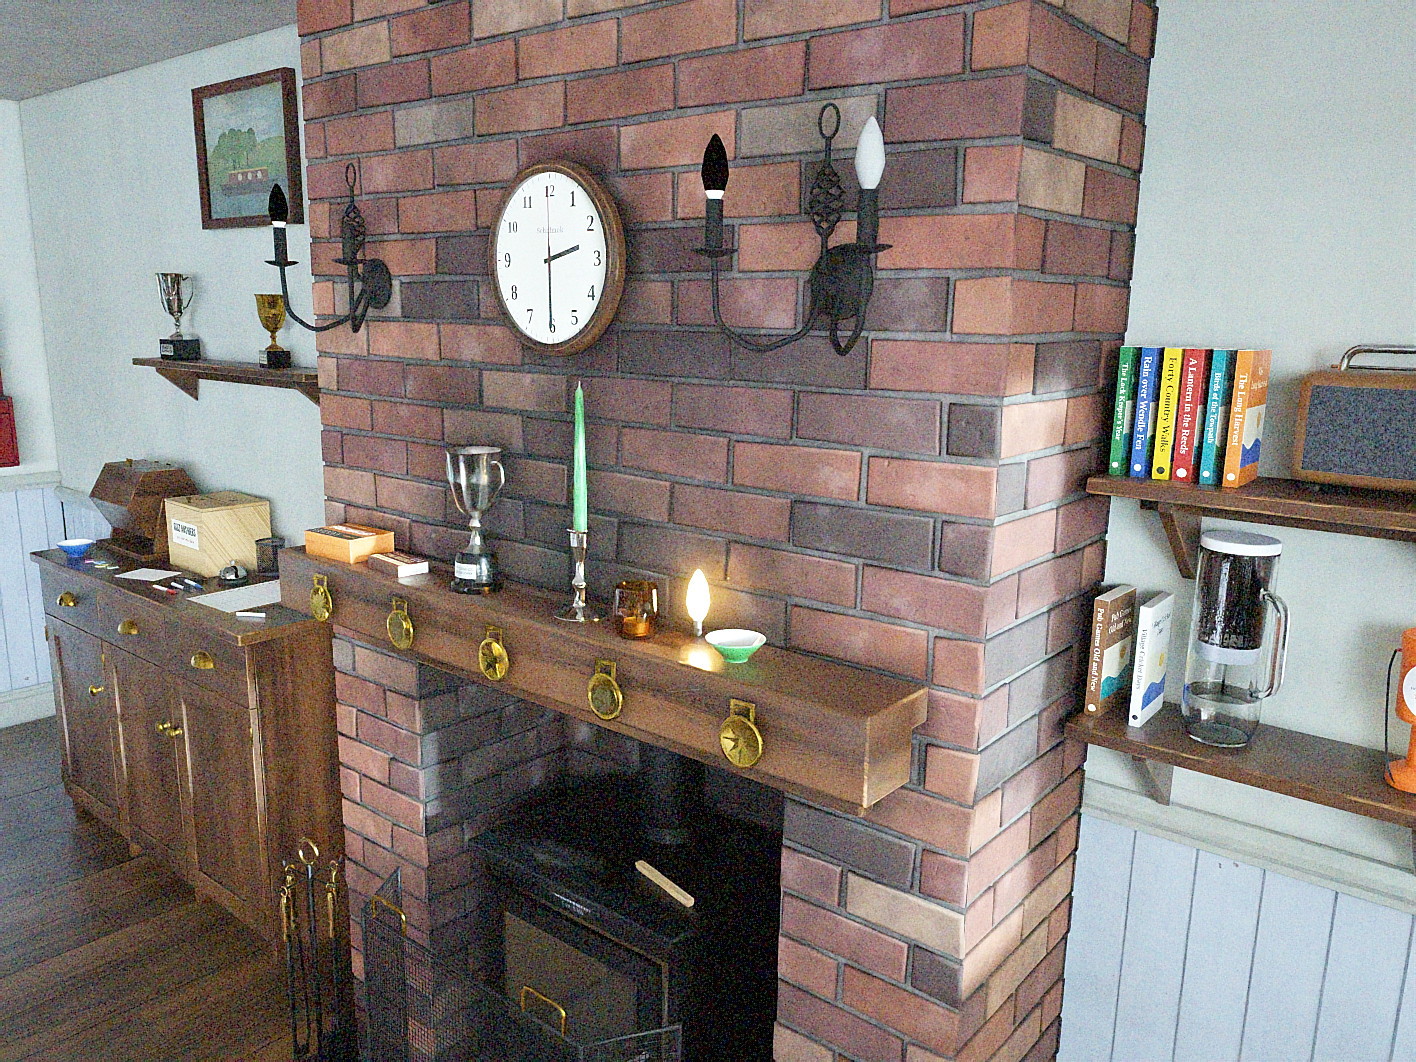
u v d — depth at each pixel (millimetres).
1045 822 1636
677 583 1678
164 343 3325
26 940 2894
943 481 1361
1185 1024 1730
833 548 1481
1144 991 1765
